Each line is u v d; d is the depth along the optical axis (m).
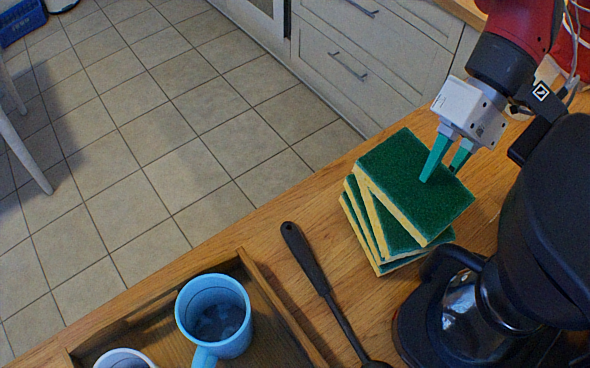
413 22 1.204
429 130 0.728
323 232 0.616
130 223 1.646
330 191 0.655
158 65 2.183
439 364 0.466
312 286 0.569
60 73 2.182
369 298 0.559
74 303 1.446
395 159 0.503
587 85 0.803
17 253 1.550
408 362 0.487
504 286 0.325
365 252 0.591
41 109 2.021
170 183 1.756
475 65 0.445
